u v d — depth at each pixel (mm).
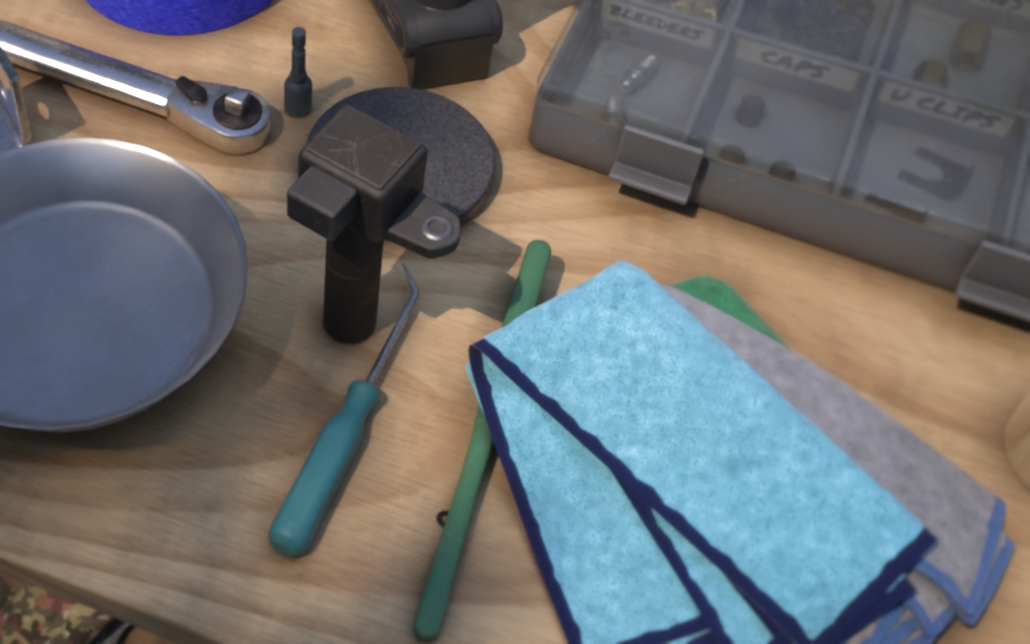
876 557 507
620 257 647
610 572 536
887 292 636
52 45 713
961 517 538
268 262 645
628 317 566
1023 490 574
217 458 580
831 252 650
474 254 648
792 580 509
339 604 540
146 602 540
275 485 572
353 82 719
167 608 539
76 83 706
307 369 608
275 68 725
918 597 515
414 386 602
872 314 628
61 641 1095
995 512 547
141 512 564
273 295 633
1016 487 575
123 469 576
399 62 729
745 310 604
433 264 644
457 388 602
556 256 648
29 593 1121
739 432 533
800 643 505
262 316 625
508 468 566
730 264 645
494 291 635
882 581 505
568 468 557
